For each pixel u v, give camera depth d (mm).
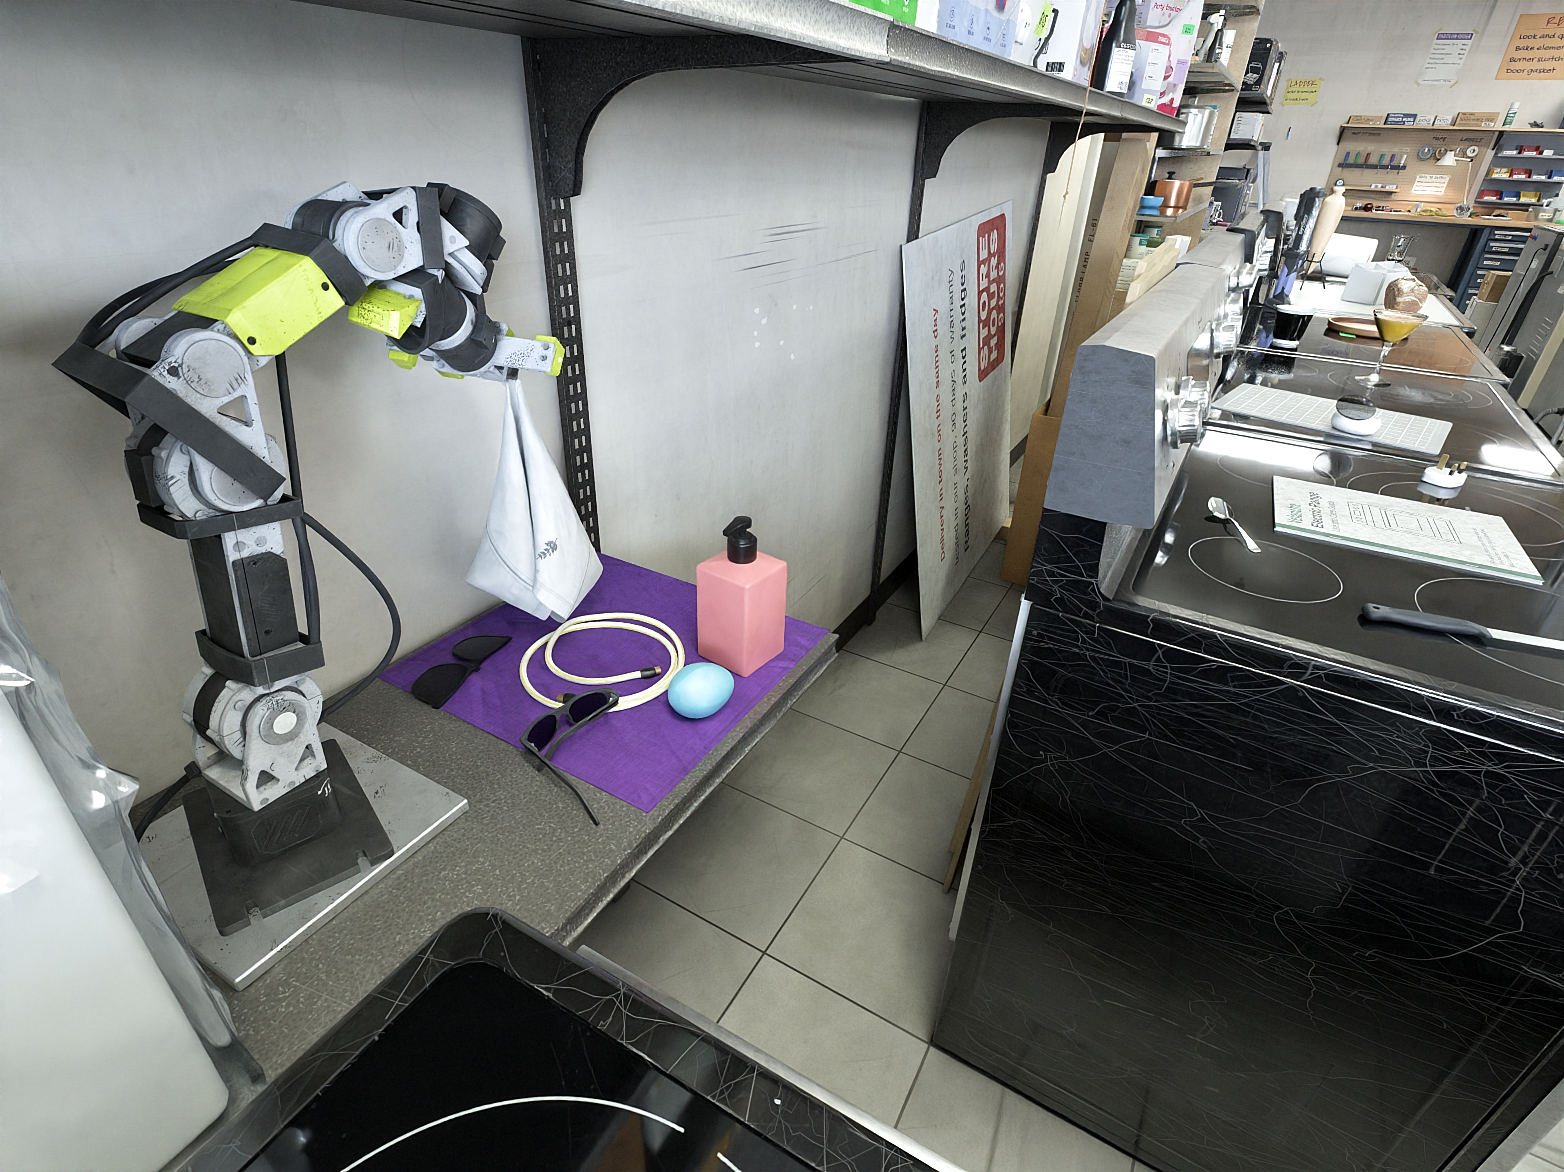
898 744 2004
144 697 730
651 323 1206
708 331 1340
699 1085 399
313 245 549
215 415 516
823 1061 1309
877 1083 1281
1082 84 1302
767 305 1480
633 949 1476
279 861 650
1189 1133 1100
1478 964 800
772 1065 497
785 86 1337
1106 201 2464
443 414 927
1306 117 8078
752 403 1531
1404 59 7554
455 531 990
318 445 807
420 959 453
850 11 635
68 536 646
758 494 1654
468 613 1046
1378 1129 940
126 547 684
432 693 875
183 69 627
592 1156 371
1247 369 1782
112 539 674
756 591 880
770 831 1739
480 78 850
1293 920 885
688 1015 523
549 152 925
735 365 1441
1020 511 2645
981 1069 1307
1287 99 8094
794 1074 492
